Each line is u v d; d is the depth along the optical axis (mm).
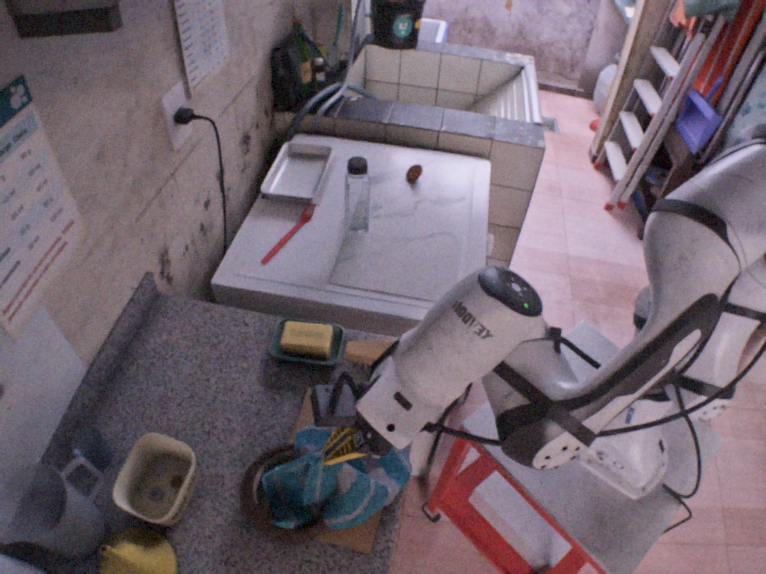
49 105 560
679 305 413
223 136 1123
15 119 501
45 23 455
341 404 532
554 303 2125
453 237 1124
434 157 1337
